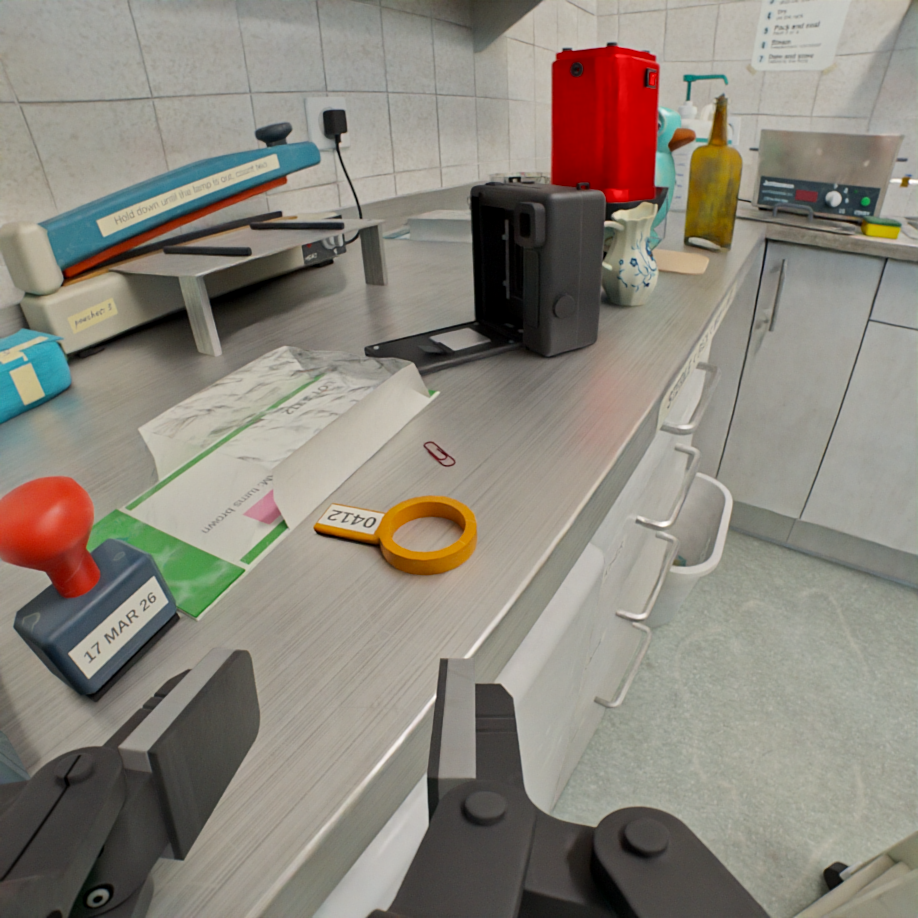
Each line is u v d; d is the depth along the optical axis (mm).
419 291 562
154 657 179
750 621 1210
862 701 980
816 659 1088
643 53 442
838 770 867
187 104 573
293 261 648
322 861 129
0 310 462
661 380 352
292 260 646
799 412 1168
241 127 646
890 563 1243
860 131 1183
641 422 308
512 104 1166
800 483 1247
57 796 55
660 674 1115
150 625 177
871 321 977
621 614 594
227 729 90
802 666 1079
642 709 1046
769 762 903
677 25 1294
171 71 542
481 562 217
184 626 192
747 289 1109
